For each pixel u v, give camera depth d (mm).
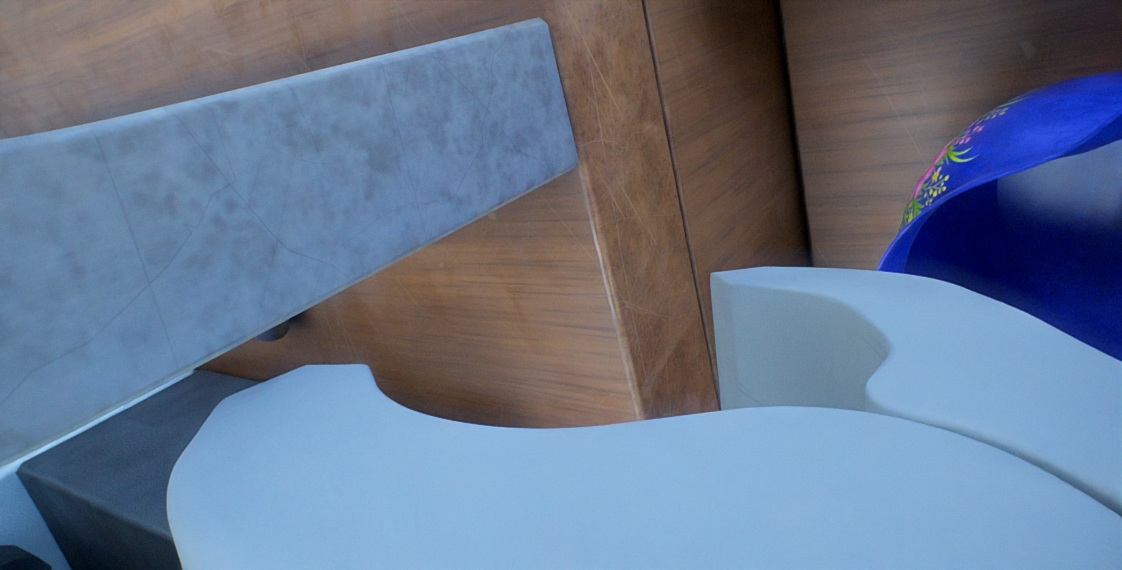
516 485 61
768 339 114
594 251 207
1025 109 198
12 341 96
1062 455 55
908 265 246
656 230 228
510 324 241
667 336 235
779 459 60
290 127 127
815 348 103
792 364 110
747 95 282
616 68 209
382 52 225
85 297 102
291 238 127
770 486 56
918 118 284
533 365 243
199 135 115
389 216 144
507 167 172
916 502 52
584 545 52
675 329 239
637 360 220
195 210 114
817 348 102
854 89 293
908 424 62
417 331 274
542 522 56
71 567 343
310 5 235
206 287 116
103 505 276
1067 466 54
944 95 276
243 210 120
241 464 74
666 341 234
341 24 230
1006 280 272
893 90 285
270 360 355
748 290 116
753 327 117
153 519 254
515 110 174
